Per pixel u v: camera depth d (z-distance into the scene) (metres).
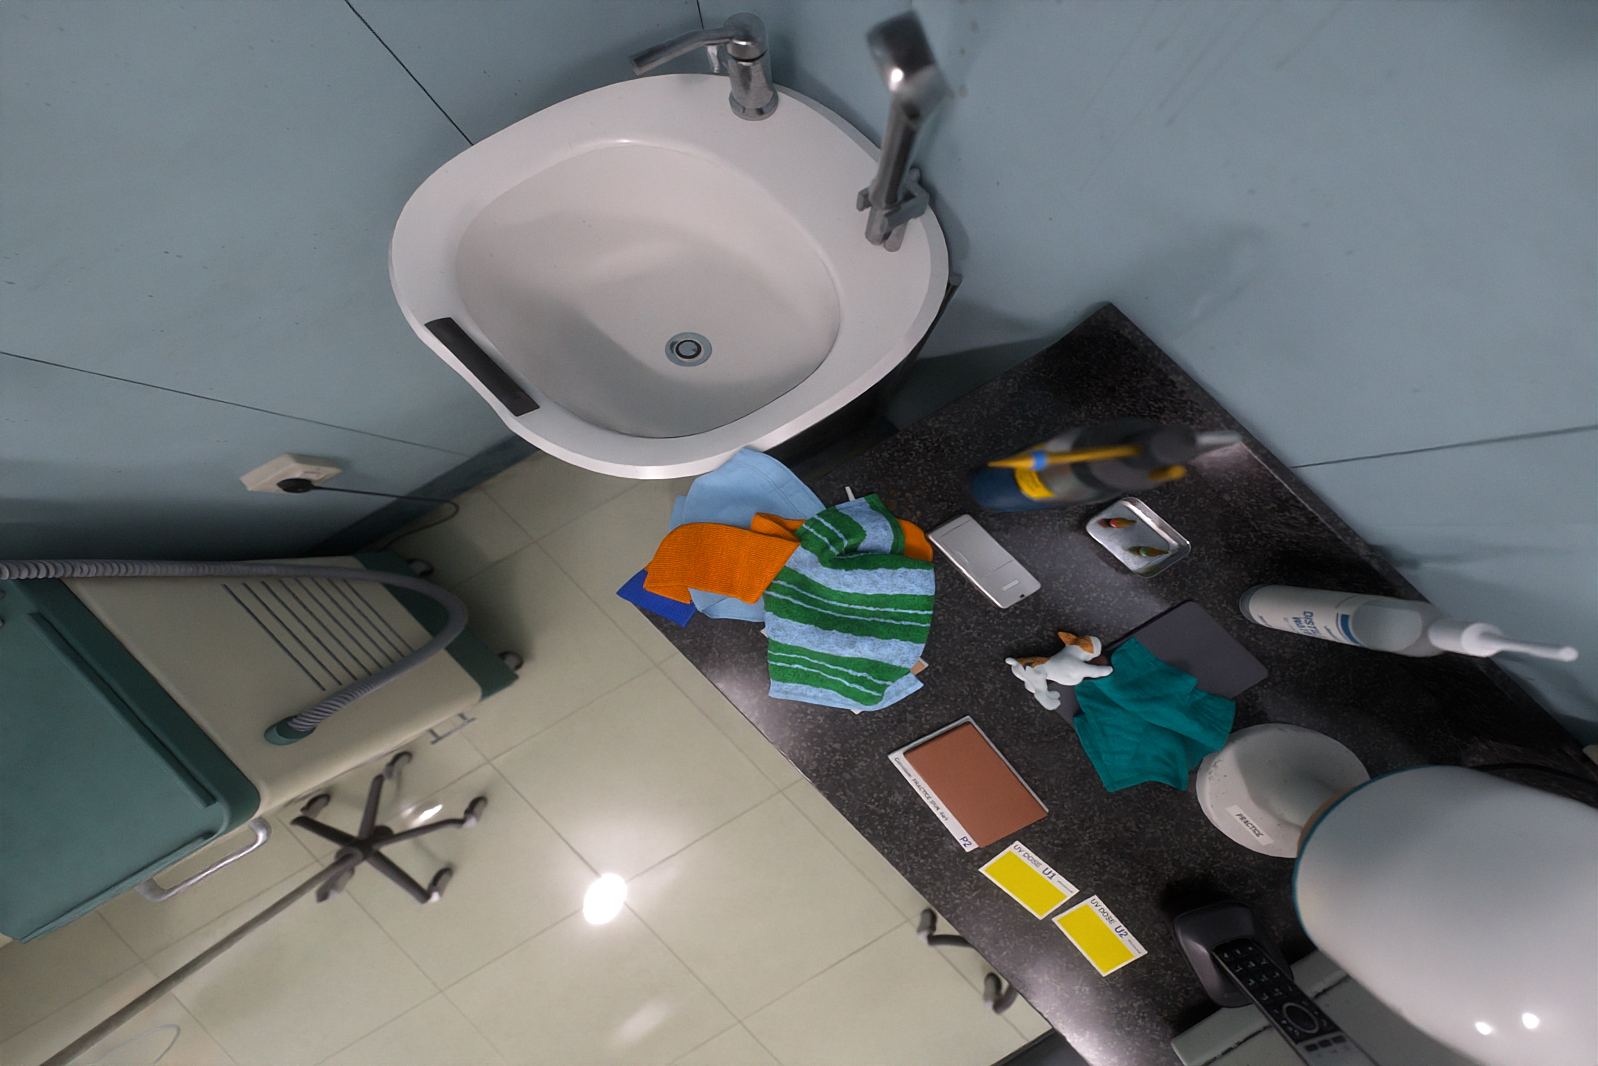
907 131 0.308
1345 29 0.218
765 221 0.519
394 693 0.909
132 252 0.480
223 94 0.414
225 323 0.589
